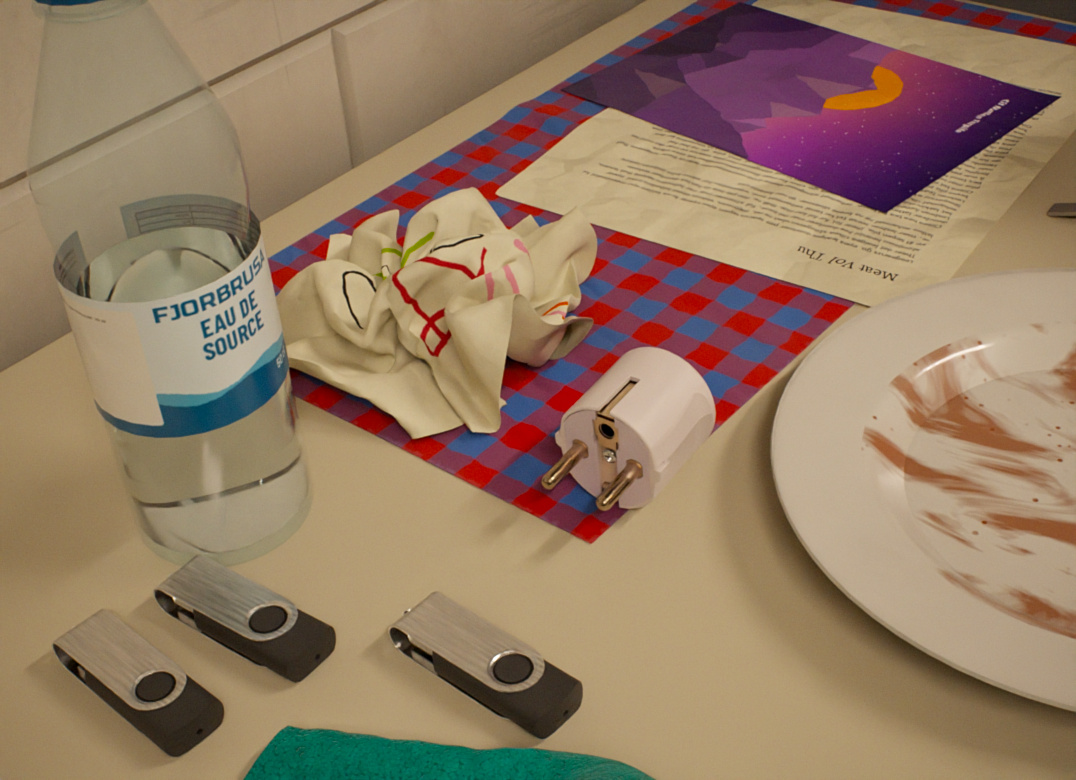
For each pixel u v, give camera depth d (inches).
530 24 32.63
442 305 22.17
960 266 24.14
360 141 29.72
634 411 18.98
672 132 28.60
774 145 27.84
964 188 26.06
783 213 25.77
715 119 28.91
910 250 24.49
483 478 20.63
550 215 26.44
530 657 17.20
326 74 28.34
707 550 19.15
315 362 21.93
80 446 21.99
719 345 22.80
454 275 21.91
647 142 28.28
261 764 16.53
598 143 28.39
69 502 20.94
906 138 27.68
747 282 24.18
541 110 29.69
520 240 24.26
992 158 26.86
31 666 18.37
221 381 17.88
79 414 22.65
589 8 34.11
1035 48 30.50
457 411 21.53
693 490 20.13
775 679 17.28
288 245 26.35
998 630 16.72
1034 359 21.39
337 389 22.62
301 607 18.87
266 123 27.57
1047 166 26.59
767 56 31.10
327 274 22.76
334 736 16.54
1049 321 21.58
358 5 28.38
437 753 16.03
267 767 16.47
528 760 15.65
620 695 17.27
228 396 18.05
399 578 19.17
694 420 19.69
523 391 22.22
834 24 32.24
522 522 19.87
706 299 23.86
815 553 17.83
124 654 17.73
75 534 20.36
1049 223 25.01
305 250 26.10
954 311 21.86
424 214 22.82
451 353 22.45
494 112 30.08
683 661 17.63
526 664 17.12
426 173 28.10
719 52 31.44
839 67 30.39
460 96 31.61
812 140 27.90
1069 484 19.35
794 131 28.25
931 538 18.70
